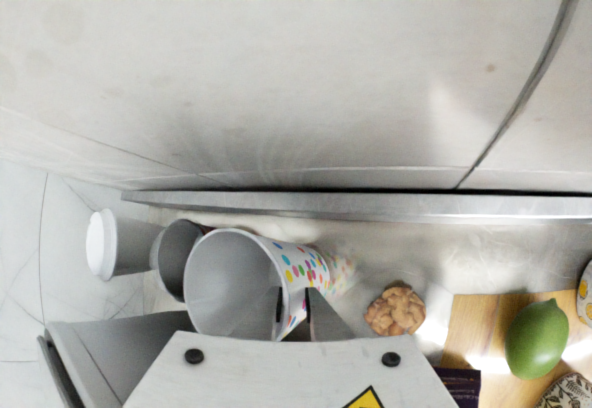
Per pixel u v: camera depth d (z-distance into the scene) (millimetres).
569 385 71
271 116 82
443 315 178
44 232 245
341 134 92
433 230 197
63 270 272
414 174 134
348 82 58
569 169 74
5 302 150
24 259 203
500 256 164
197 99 71
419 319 173
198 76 59
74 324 125
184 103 74
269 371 58
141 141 114
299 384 53
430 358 173
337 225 237
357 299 215
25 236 210
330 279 230
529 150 71
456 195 143
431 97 58
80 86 55
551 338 86
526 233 155
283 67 54
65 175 266
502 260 163
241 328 101
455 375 150
